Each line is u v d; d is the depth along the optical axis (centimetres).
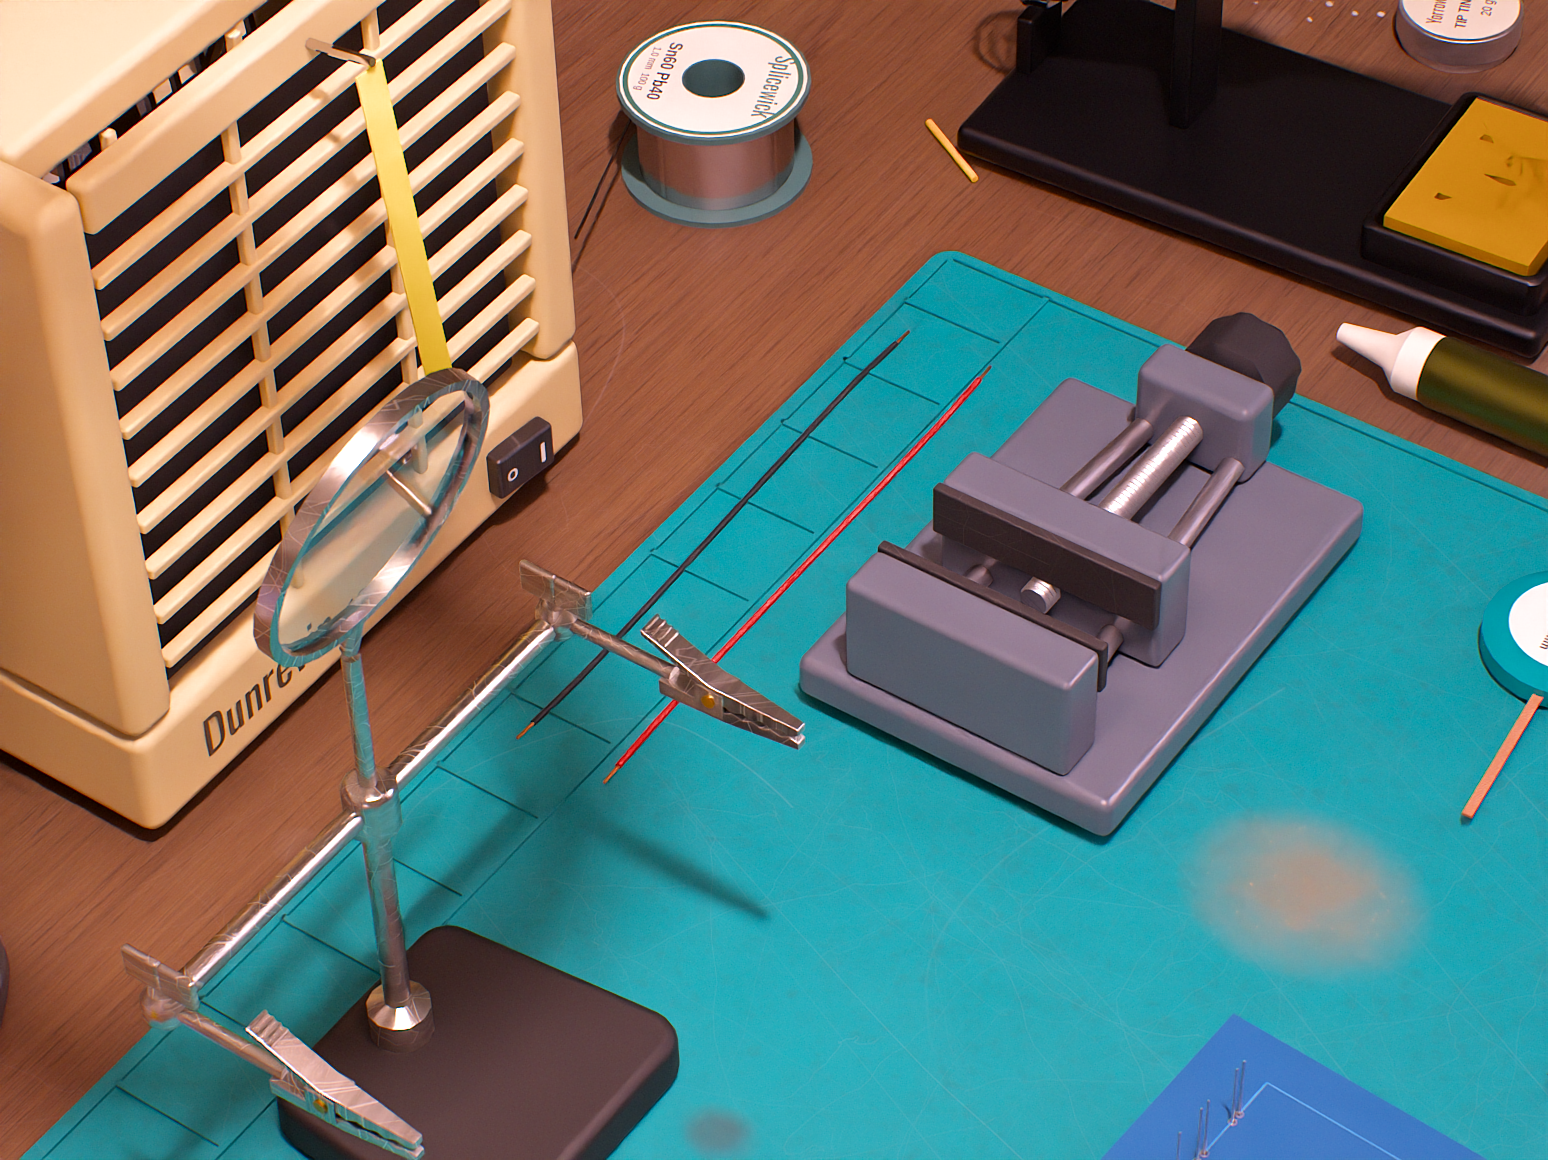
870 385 101.4
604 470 99.7
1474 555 96.6
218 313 85.6
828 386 101.4
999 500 91.7
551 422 98.2
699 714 93.4
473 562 97.5
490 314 94.1
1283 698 93.3
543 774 92.1
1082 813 89.5
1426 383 99.3
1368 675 93.8
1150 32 110.0
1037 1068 85.7
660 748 92.6
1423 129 106.7
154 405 83.9
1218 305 103.6
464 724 81.5
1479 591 95.7
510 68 90.8
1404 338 99.9
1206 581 93.9
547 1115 83.4
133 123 89.0
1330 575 96.2
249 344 87.0
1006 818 90.9
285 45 82.4
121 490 83.9
